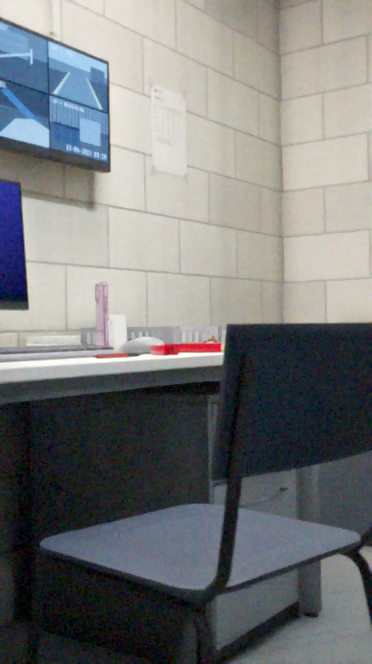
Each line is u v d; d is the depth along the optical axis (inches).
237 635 77.35
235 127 129.13
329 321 136.66
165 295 112.82
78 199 98.40
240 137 130.36
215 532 54.15
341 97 135.25
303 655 78.24
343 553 53.39
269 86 138.59
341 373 45.55
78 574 48.92
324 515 119.32
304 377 43.30
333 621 87.09
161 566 46.37
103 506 80.89
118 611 79.87
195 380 70.10
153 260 110.66
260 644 81.06
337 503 118.14
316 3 137.76
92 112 95.38
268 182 137.81
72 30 98.09
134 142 107.65
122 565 46.32
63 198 96.24
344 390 46.08
